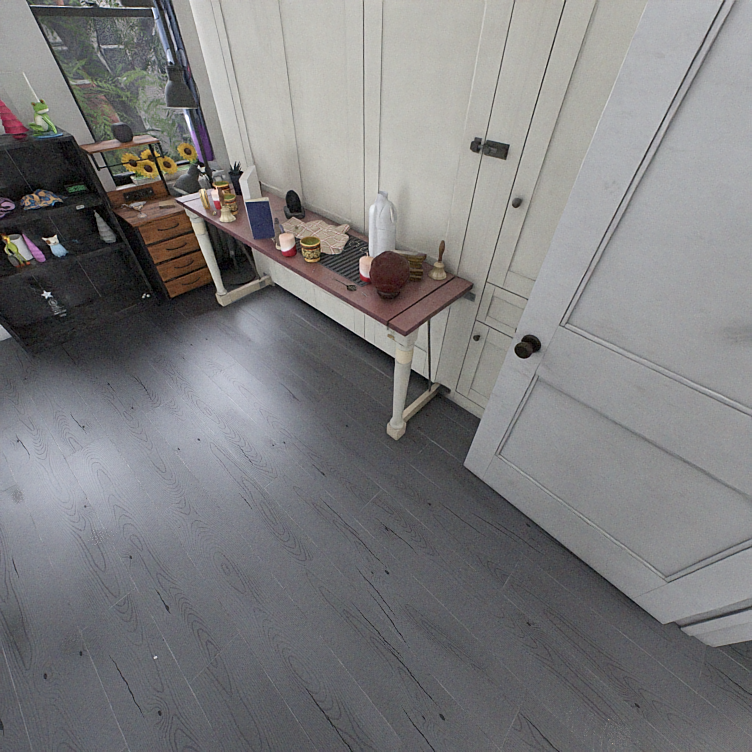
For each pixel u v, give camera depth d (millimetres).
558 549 1515
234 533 1533
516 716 1160
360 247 1739
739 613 1125
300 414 1981
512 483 1557
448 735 1127
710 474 942
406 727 1137
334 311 2435
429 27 1158
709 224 713
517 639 1298
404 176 1508
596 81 957
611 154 758
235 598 1368
